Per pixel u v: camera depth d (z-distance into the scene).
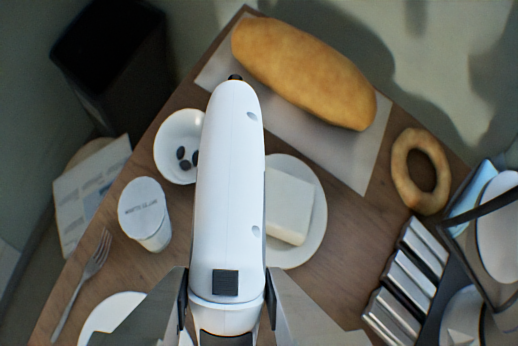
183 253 0.475
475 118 0.524
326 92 0.508
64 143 1.166
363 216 0.506
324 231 0.473
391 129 0.568
